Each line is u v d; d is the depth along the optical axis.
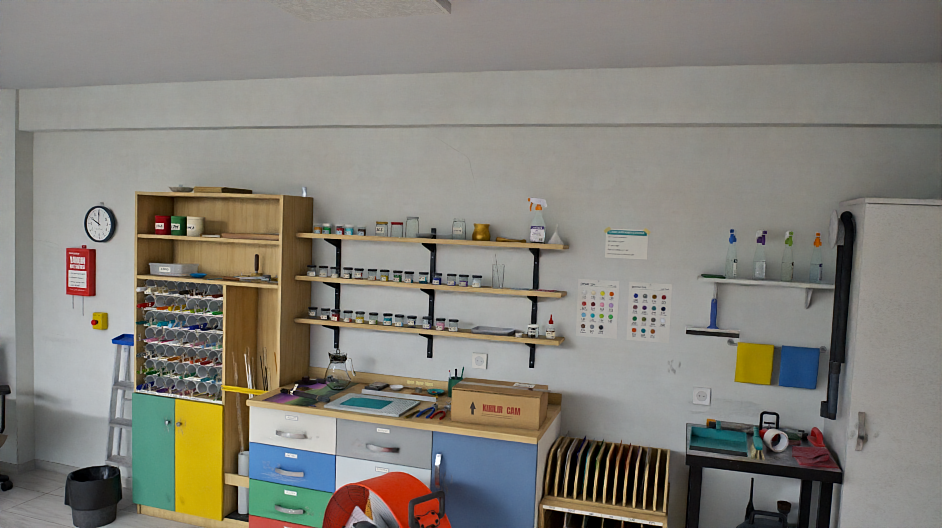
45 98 4.474
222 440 3.908
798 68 3.147
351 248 3.990
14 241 4.582
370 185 3.936
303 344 4.017
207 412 3.923
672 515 3.527
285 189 4.100
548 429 3.330
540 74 3.502
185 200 4.288
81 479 4.080
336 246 3.972
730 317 3.398
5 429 4.696
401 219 3.890
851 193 3.210
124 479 4.565
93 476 4.137
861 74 3.070
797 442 3.139
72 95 4.404
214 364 3.903
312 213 4.034
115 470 4.131
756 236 3.284
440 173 3.808
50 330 4.707
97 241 4.483
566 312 3.639
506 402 3.208
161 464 4.040
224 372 3.898
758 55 3.027
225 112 4.065
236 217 4.183
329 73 3.773
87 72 3.928
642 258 3.509
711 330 3.376
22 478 4.613
